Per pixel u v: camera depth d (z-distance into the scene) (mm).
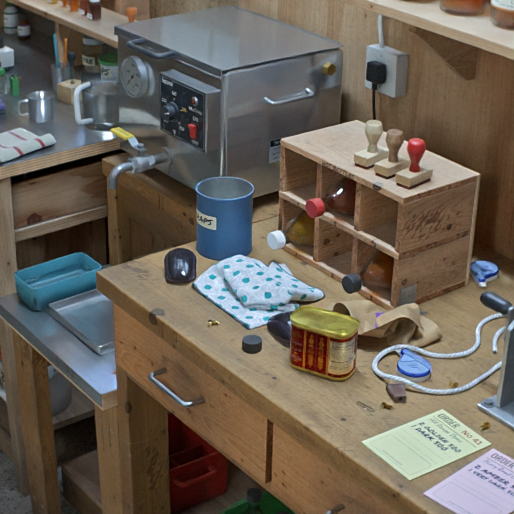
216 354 1793
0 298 2465
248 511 2395
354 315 1821
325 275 2035
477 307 1944
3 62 3031
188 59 2153
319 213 1921
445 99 2134
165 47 2206
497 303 1637
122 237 2561
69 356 2265
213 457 2594
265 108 2174
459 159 2149
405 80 2198
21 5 3123
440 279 1959
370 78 2200
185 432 2756
